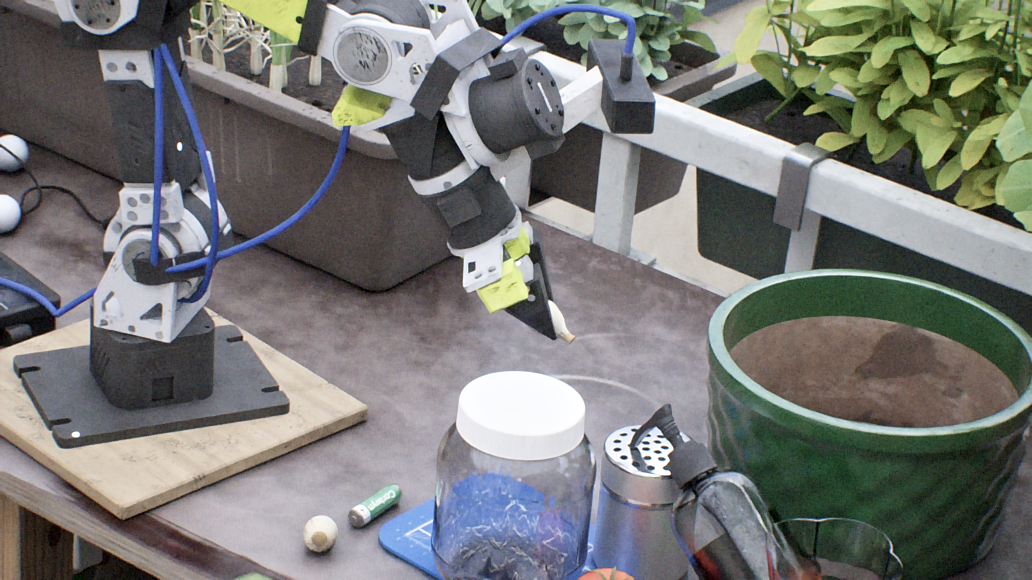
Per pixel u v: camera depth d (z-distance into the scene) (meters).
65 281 2.423
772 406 2.066
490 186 2.089
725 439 2.130
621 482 2.053
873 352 2.270
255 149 2.452
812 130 2.644
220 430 2.210
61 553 2.276
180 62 2.145
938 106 2.443
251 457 2.186
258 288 2.438
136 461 2.163
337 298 2.433
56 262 2.451
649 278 2.506
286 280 2.454
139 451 2.176
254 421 2.225
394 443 2.239
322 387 2.277
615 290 2.482
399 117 2.052
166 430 2.200
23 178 2.581
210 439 2.198
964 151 2.425
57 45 2.555
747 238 2.619
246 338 2.335
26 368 2.253
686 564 2.100
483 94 2.041
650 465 2.117
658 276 2.510
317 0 2.027
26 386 2.236
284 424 2.225
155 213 2.127
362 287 2.446
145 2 2.061
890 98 2.458
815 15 2.546
